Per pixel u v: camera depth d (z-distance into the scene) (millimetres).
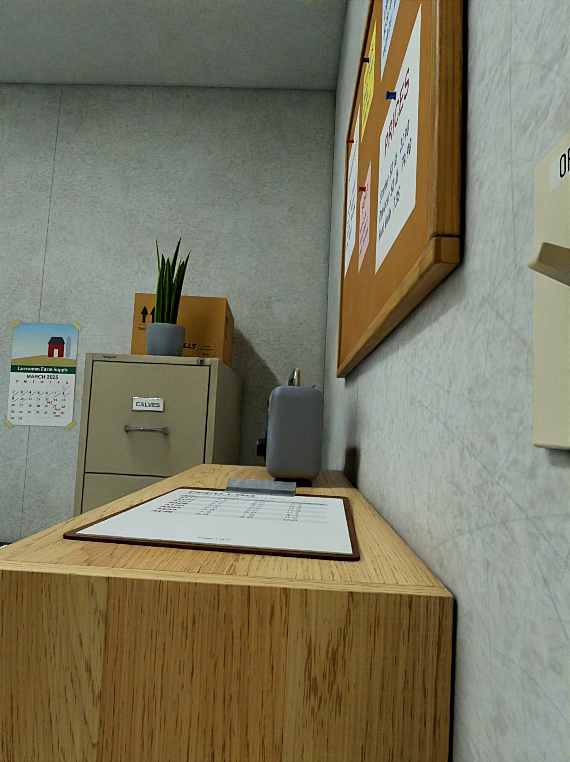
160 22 1854
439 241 314
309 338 2108
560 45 201
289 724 293
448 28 326
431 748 290
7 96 2234
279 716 293
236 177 2174
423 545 382
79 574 303
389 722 291
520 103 239
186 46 1972
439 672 293
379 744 291
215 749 293
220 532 417
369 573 335
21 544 362
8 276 2164
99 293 2147
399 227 460
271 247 2145
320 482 853
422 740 290
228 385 1666
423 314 417
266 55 2002
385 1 618
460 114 321
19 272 2165
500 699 230
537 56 222
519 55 242
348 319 945
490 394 262
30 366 2125
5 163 2208
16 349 2133
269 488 659
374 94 698
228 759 292
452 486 318
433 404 373
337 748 291
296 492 715
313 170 2168
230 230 2155
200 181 2177
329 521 488
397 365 520
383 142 585
